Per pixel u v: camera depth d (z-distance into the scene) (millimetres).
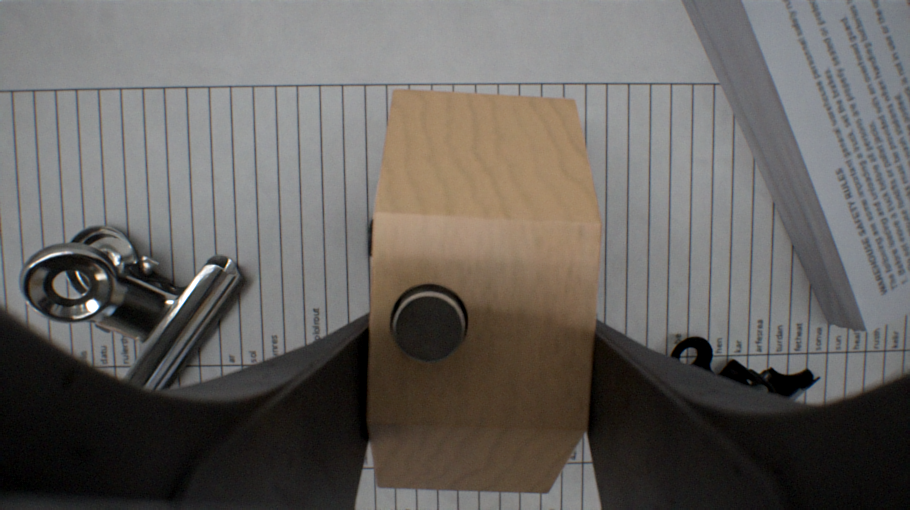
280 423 75
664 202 226
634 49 221
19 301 223
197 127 219
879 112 194
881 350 234
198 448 56
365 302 226
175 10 215
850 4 191
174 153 220
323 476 95
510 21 219
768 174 222
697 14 214
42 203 220
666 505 79
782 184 214
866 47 192
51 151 218
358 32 218
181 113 218
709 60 222
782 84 193
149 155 219
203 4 215
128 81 217
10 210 220
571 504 236
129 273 201
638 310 230
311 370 88
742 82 208
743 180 226
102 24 215
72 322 193
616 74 222
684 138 224
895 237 198
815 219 203
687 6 218
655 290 229
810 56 192
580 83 222
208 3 215
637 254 228
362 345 118
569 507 236
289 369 87
